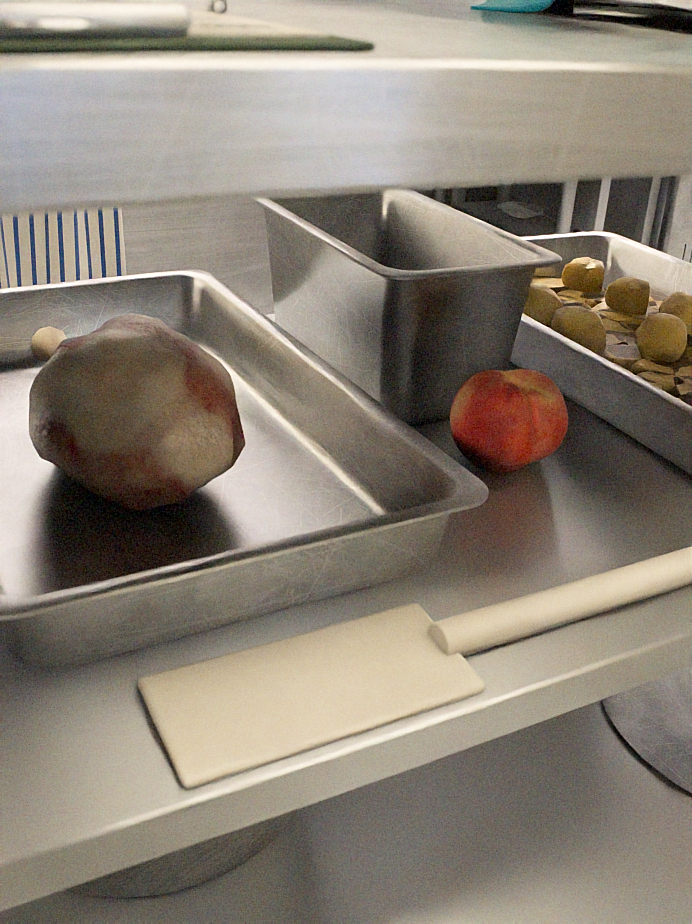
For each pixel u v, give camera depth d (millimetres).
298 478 764
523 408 746
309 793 509
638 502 761
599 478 793
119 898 830
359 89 320
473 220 919
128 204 302
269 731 505
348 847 893
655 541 710
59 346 690
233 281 2091
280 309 1008
